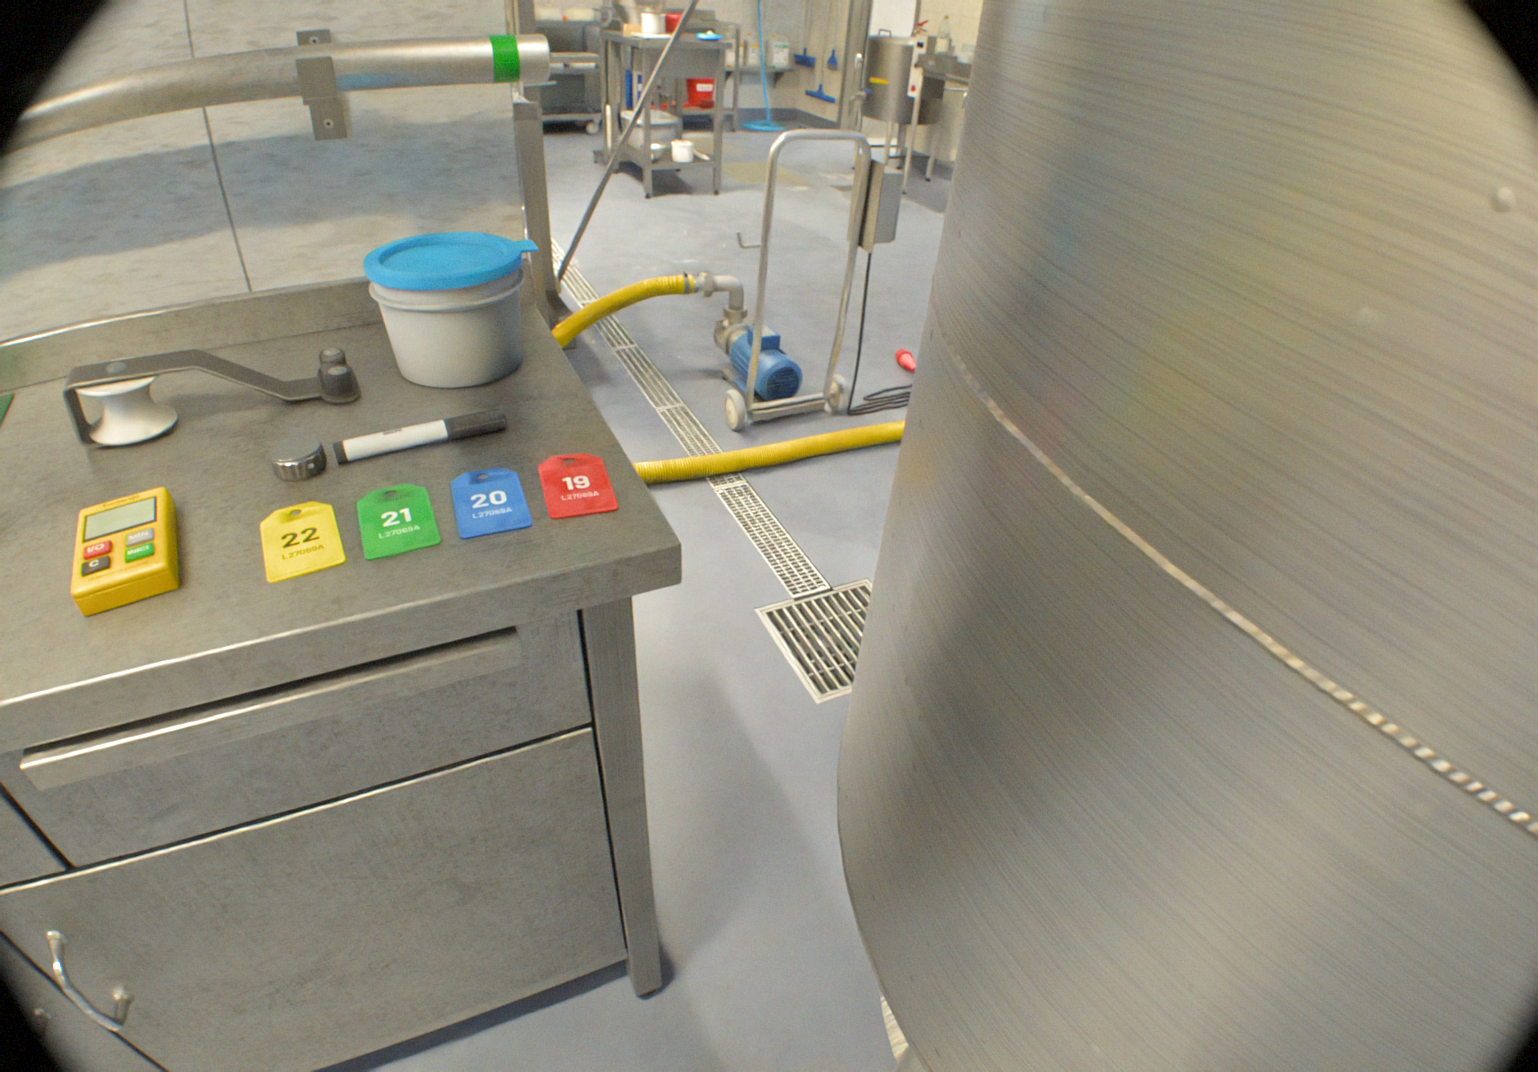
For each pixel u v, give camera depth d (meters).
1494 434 0.181
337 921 0.664
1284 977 0.291
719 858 1.268
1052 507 0.343
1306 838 0.265
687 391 2.581
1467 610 0.200
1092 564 0.325
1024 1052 0.468
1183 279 0.254
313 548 0.499
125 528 0.469
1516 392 0.173
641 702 1.516
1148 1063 0.374
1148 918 0.344
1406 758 0.226
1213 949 0.316
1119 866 0.351
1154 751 0.316
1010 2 0.341
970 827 0.463
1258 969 0.300
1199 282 0.249
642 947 0.959
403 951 0.738
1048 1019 0.435
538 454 0.613
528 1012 1.049
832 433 2.308
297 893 0.619
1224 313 0.243
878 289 3.533
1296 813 0.265
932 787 0.505
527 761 0.648
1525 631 0.187
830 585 1.842
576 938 0.871
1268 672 0.260
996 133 0.365
